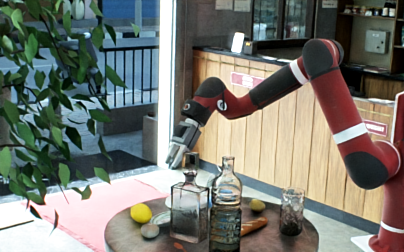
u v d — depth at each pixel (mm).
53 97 1547
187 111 2174
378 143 2100
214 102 2221
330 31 7224
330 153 4892
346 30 7370
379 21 7151
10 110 1094
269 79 2256
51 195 5145
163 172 5883
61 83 1488
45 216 4701
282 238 2068
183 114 2199
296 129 5105
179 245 1964
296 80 2219
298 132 5094
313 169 5039
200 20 5868
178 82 5775
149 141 6185
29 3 1089
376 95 6845
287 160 5225
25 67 1463
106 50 6840
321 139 4935
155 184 5548
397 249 2170
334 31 7275
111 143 6739
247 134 5517
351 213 4831
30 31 1149
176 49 5675
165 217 2144
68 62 1185
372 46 7169
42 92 1554
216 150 5835
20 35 1444
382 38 7059
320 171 4990
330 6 7110
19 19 1086
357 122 2000
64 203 4979
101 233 4464
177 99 5810
